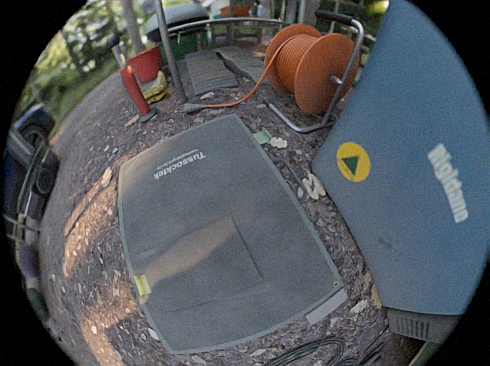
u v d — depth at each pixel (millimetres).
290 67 257
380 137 121
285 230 242
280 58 260
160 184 278
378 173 144
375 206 165
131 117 438
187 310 173
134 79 265
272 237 237
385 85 78
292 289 196
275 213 256
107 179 298
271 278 206
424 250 76
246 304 185
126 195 263
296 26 184
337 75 248
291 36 214
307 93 284
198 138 334
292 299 188
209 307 179
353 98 133
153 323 146
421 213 84
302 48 203
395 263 131
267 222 249
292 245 231
